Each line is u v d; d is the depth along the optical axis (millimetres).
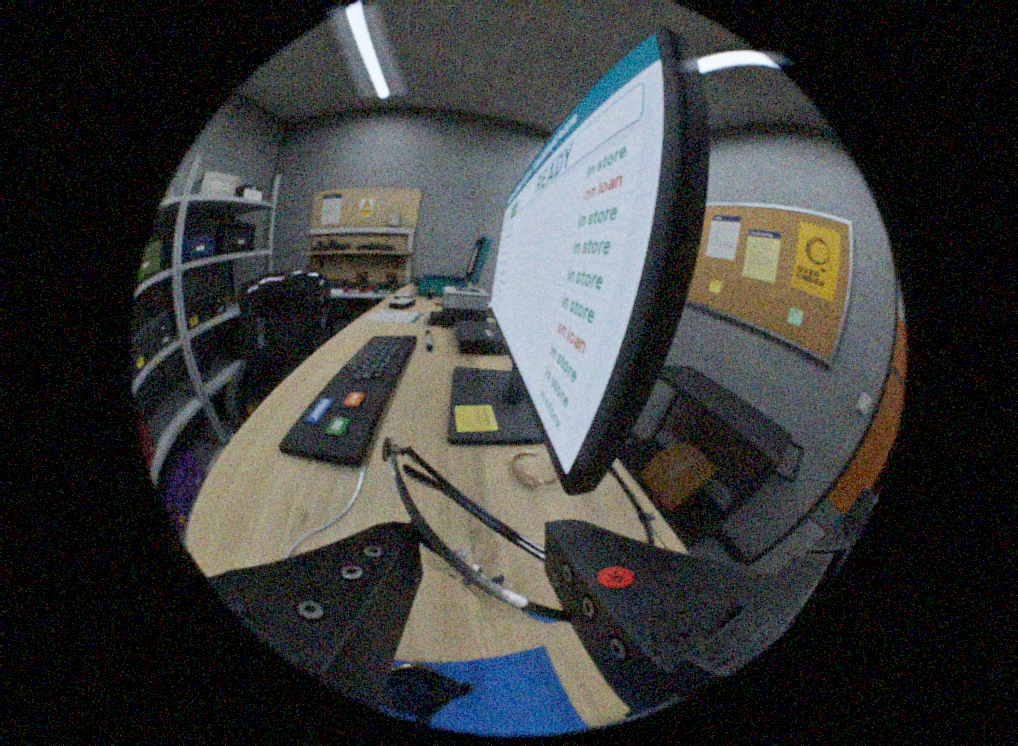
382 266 1647
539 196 222
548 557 61
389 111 1024
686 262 71
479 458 273
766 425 591
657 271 73
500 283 452
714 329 1058
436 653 59
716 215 923
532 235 241
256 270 1096
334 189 1213
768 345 725
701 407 731
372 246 1453
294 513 122
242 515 77
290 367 762
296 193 1073
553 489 243
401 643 59
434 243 1711
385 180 1341
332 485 174
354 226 1419
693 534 666
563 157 155
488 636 83
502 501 218
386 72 562
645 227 75
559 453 139
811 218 345
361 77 522
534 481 252
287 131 683
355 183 1261
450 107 1140
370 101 844
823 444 347
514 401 380
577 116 123
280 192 988
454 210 1634
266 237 1109
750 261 776
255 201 585
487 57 580
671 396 1357
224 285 736
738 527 655
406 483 212
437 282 1178
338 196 1249
